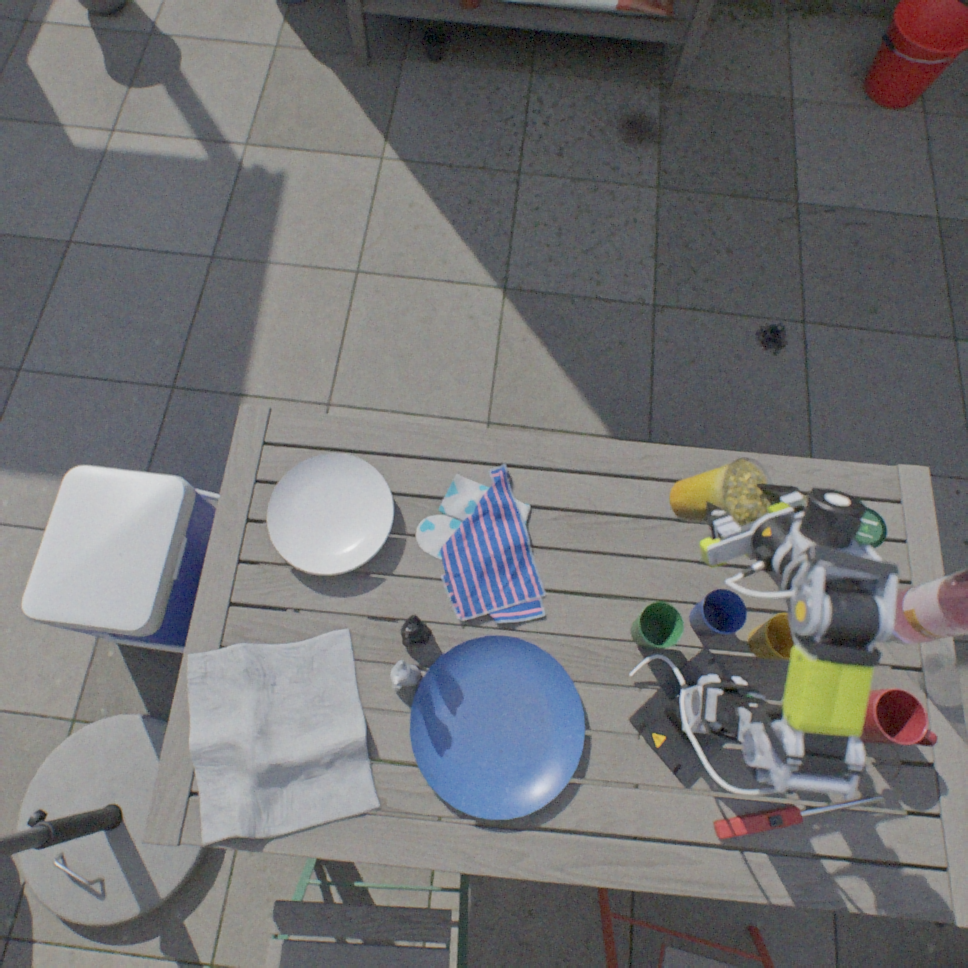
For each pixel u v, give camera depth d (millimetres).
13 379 2099
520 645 1109
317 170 2391
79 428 2046
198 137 2433
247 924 1622
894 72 2405
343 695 1091
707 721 933
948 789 1061
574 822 1037
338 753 1046
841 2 2662
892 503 1240
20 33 2596
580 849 1025
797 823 1025
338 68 2556
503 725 1080
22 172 2369
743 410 2101
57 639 1838
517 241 2300
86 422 2053
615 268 2270
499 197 2362
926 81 2404
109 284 2220
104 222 2302
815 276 2272
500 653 1110
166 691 1797
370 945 1206
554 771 1050
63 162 2387
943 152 2463
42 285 2215
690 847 1029
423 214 2333
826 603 660
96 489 1541
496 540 1167
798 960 1614
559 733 1073
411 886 1570
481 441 1247
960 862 1027
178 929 1617
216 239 2286
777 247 2310
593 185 2386
